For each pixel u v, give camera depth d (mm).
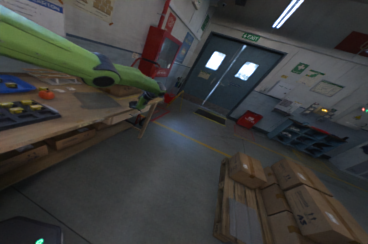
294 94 2932
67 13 896
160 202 1044
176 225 935
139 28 1468
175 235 880
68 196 888
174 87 3468
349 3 2124
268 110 3272
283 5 2391
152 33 1598
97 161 1196
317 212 873
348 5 2136
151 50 1698
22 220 583
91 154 1243
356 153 2847
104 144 1407
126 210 921
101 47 1247
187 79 3785
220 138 2434
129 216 895
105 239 758
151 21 1545
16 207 761
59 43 224
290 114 2932
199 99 3951
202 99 3916
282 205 1062
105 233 781
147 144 1629
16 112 521
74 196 898
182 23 2092
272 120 3344
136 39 1533
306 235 847
